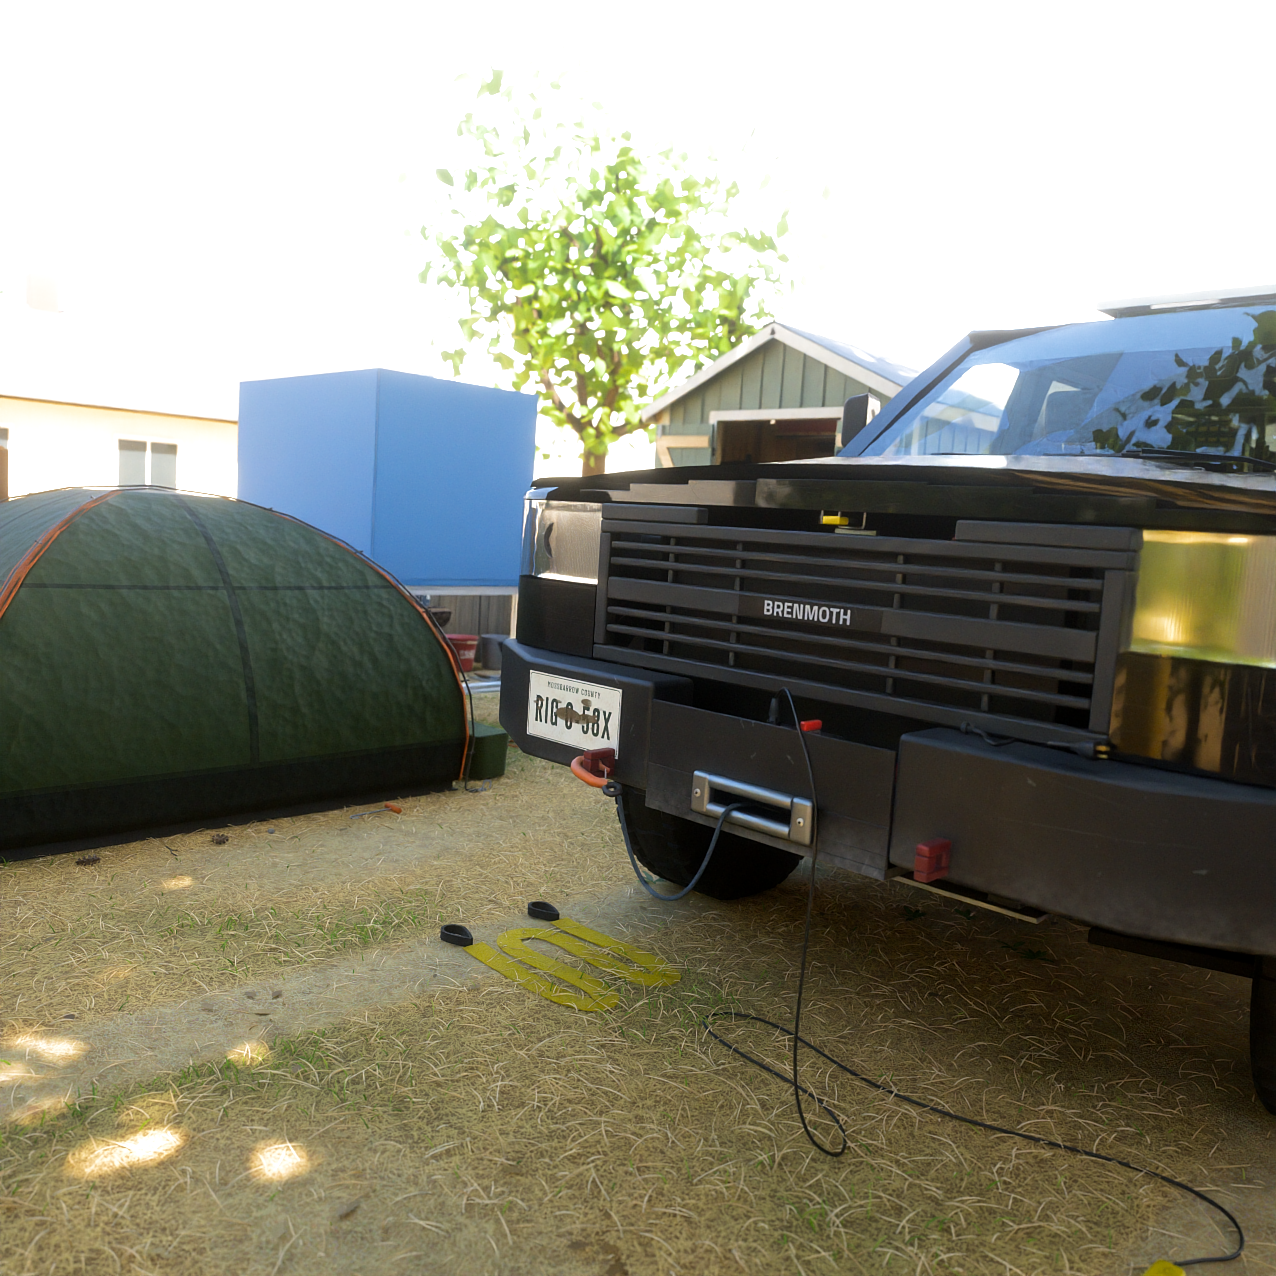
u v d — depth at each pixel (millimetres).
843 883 3533
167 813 3519
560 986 2570
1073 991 2780
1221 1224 1836
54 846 3296
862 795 1899
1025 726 1806
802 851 1993
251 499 5989
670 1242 1706
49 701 3251
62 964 2530
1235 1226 1824
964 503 1948
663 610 2704
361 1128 1959
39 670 3250
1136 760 1683
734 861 3238
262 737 3722
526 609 2743
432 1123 1990
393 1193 1780
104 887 3027
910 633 1955
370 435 5116
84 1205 1701
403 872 3348
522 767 4820
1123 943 2435
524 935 2897
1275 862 1528
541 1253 1661
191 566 3761
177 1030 2272
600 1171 1876
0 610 3235
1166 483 1729
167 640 3558
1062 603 1762
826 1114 2109
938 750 1793
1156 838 1566
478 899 3162
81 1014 2313
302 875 3276
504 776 4671
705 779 2120
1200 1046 2507
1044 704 1910
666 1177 1873
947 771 1783
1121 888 1592
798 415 8245
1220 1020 2654
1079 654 1742
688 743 2183
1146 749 1673
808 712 2266
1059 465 2097
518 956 2756
